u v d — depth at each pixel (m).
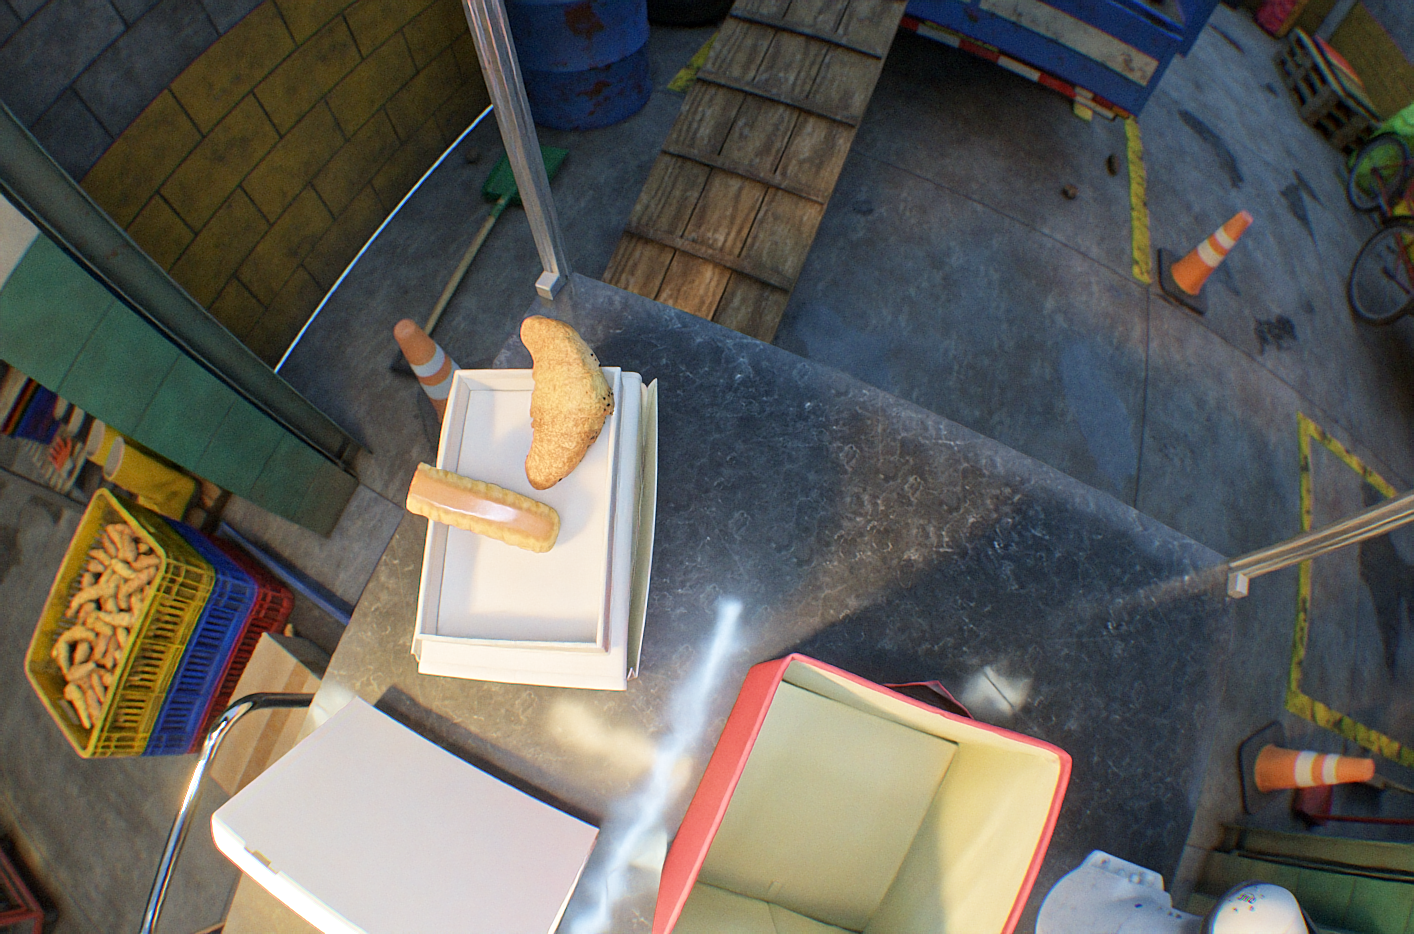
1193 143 2.329
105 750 0.799
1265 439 1.691
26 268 0.537
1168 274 1.931
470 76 2.045
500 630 0.524
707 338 0.849
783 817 0.597
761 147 1.613
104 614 0.886
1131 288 1.921
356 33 1.447
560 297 0.877
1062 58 1.687
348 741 0.567
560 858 0.534
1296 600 1.464
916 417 0.804
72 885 1.111
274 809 0.446
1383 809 1.108
